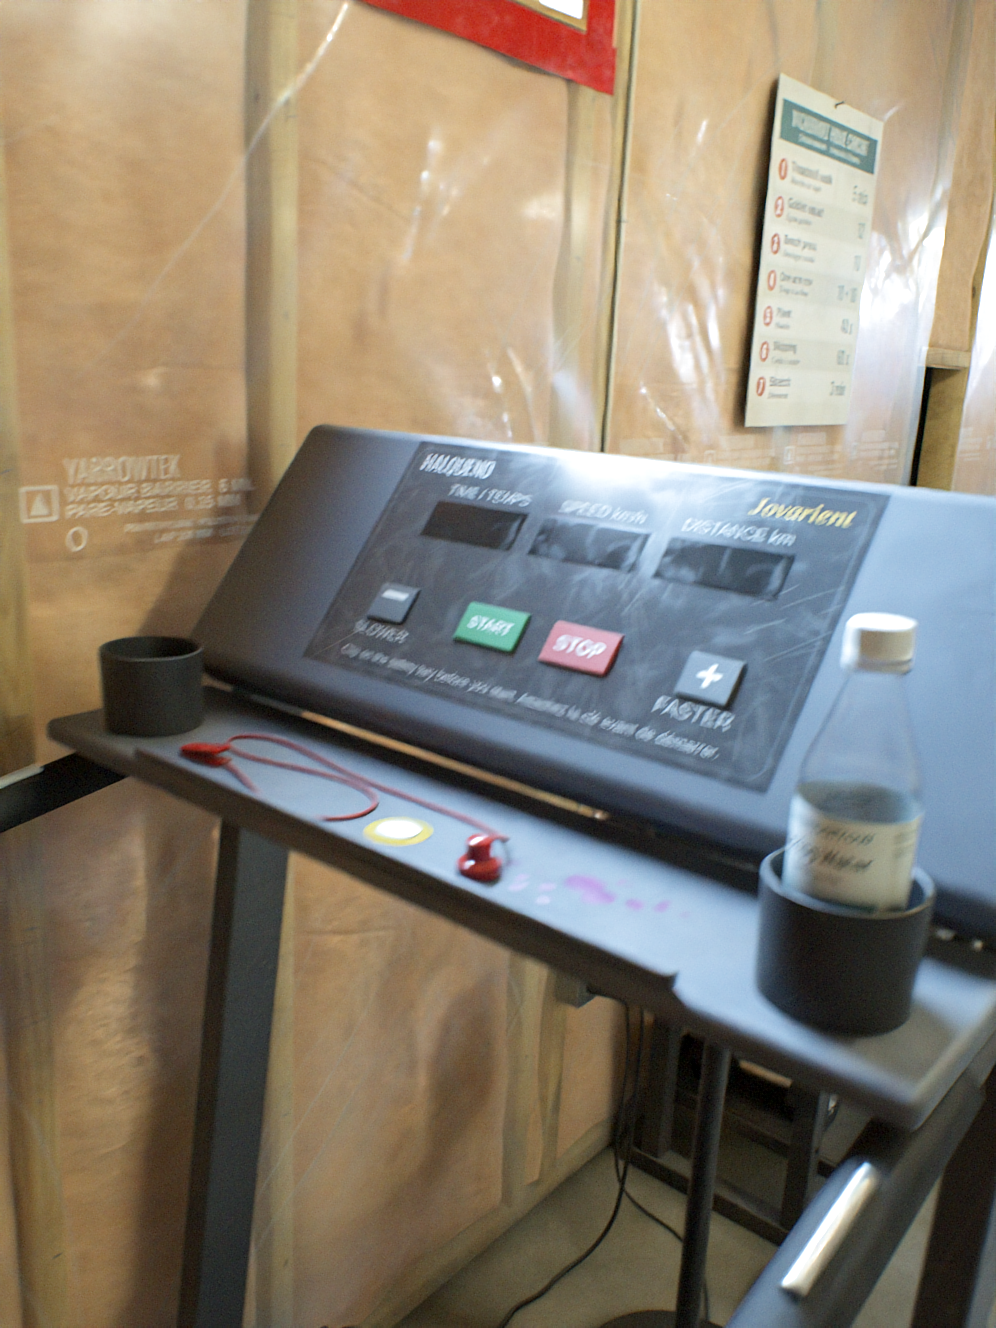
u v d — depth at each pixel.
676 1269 1.900
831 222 2.087
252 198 1.190
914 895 0.633
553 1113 2.010
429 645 0.961
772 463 2.180
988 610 0.738
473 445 1.056
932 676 0.735
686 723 0.806
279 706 1.206
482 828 0.837
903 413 2.607
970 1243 0.744
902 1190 0.555
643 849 0.820
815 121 1.967
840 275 2.157
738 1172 2.138
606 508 0.938
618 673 0.854
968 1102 0.613
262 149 1.169
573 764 0.836
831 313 2.160
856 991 0.593
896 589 0.777
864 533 0.809
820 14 1.983
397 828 0.829
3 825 0.987
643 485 0.930
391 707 0.950
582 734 0.844
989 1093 0.732
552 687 0.878
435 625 0.969
